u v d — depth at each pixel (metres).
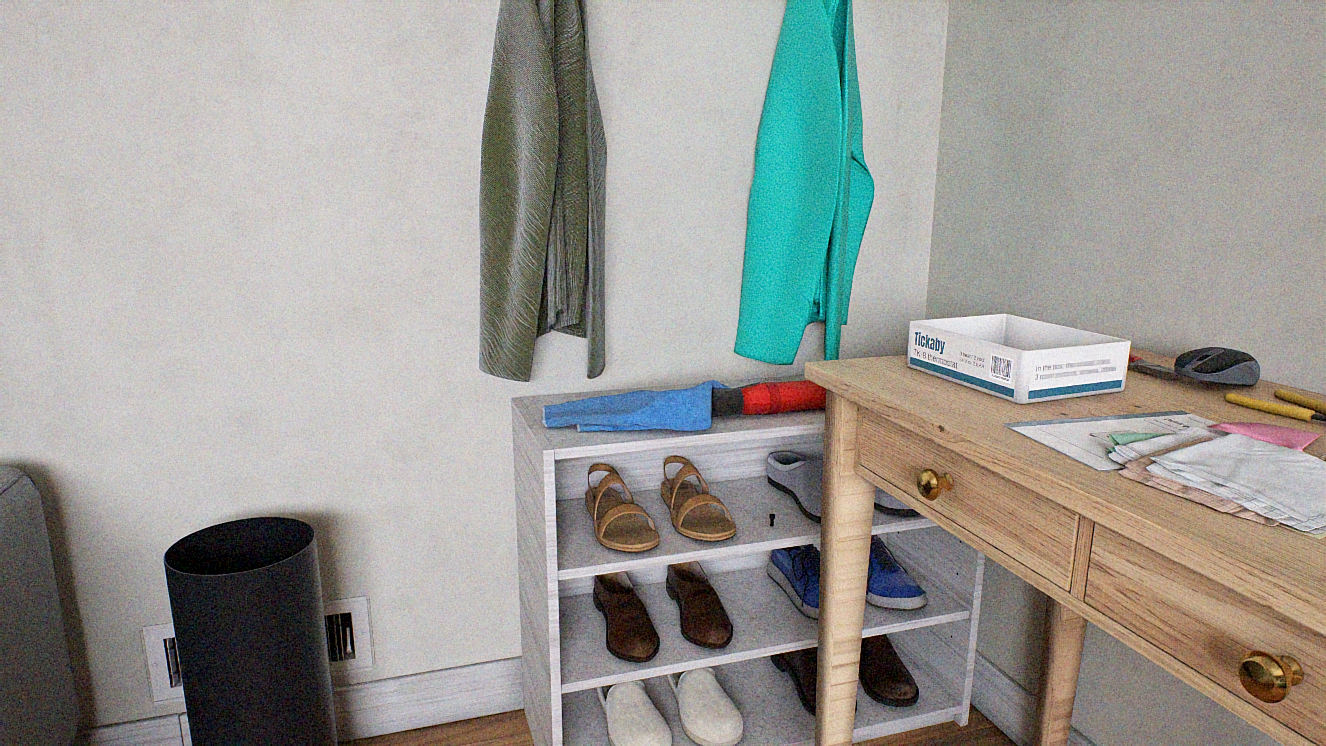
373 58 1.327
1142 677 1.295
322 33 1.298
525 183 1.318
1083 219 1.339
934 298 1.716
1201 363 1.010
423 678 1.577
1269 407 0.913
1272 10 1.036
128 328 1.309
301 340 1.390
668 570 1.606
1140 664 1.297
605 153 1.445
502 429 1.529
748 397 1.372
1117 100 1.262
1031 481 0.753
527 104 1.288
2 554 1.108
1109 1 1.262
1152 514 0.649
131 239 1.283
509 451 1.542
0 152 1.207
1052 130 1.386
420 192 1.394
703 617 1.458
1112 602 0.725
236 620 1.175
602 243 1.461
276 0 1.269
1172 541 0.620
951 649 1.620
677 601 1.559
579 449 1.243
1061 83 1.361
